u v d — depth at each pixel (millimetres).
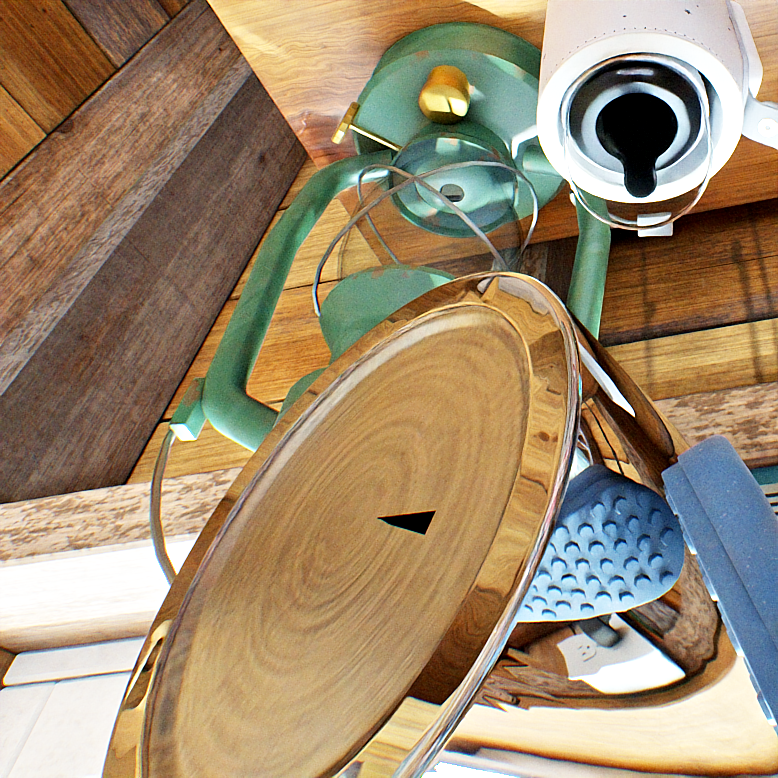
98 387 652
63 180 938
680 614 109
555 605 90
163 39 1158
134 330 701
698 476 101
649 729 101
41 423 596
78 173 962
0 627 498
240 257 866
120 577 455
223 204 855
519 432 111
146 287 724
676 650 107
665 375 618
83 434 630
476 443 115
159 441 693
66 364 627
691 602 112
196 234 804
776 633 74
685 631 109
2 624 495
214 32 1281
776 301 651
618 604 98
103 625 500
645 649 101
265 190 936
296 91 459
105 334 669
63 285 663
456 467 114
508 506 97
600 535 98
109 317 677
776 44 447
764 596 78
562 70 283
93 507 460
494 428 115
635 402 124
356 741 89
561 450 98
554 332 118
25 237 874
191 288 782
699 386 602
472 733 82
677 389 605
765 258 694
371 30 434
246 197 897
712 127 321
